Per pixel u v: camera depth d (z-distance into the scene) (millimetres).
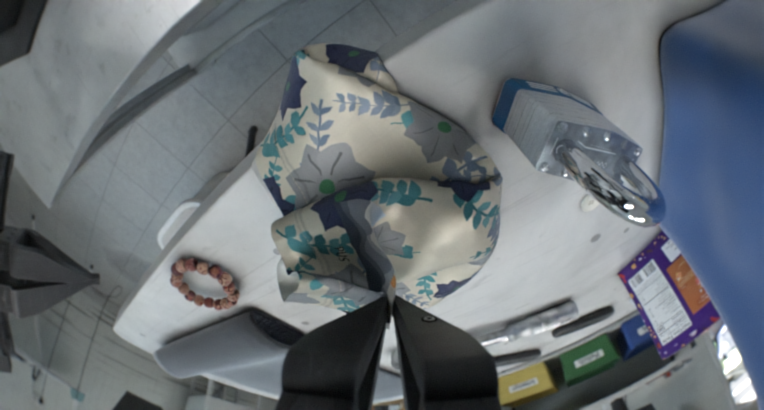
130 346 1593
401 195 130
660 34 104
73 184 870
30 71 104
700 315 172
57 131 161
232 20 520
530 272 259
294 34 690
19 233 79
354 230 133
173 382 1775
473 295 277
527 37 116
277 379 419
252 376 407
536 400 1850
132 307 267
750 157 68
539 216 205
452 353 70
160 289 238
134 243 1190
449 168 144
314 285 123
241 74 745
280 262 171
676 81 108
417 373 70
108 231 1110
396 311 122
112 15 116
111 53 137
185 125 824
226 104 803
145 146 843
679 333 191
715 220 124
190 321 287
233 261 212
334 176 142
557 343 453
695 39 78
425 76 130
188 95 754
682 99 113
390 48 136
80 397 815
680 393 1124
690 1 81
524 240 224
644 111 143
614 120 149
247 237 195
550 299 310
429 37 117
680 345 184
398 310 114
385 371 415
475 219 139
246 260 212
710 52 71
